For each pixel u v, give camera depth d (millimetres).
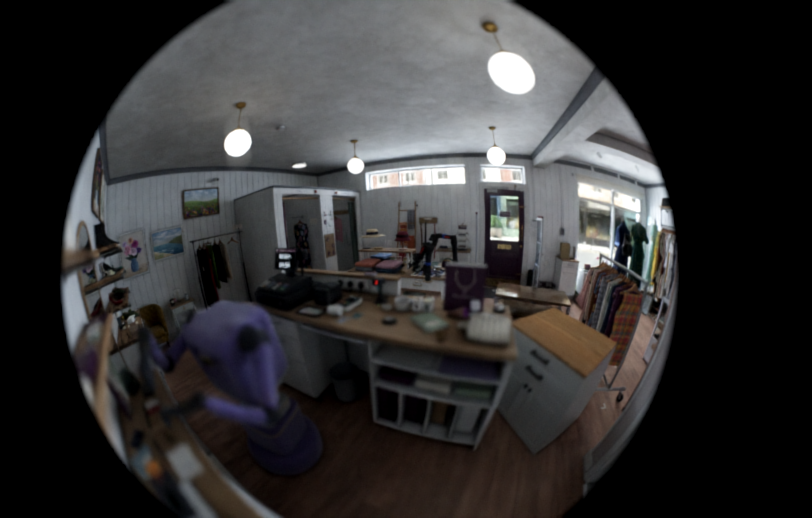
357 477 1027
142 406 449
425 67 1167
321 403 1749
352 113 2126
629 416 318
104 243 827
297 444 1135
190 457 354
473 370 1055
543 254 3577
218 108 1303
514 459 905
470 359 1152
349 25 668
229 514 213
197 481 277
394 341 1128
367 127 2615
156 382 646
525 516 402
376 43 881
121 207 1549
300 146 3119
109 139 555
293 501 785
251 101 1410
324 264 4321
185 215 2694
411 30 713
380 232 5211
